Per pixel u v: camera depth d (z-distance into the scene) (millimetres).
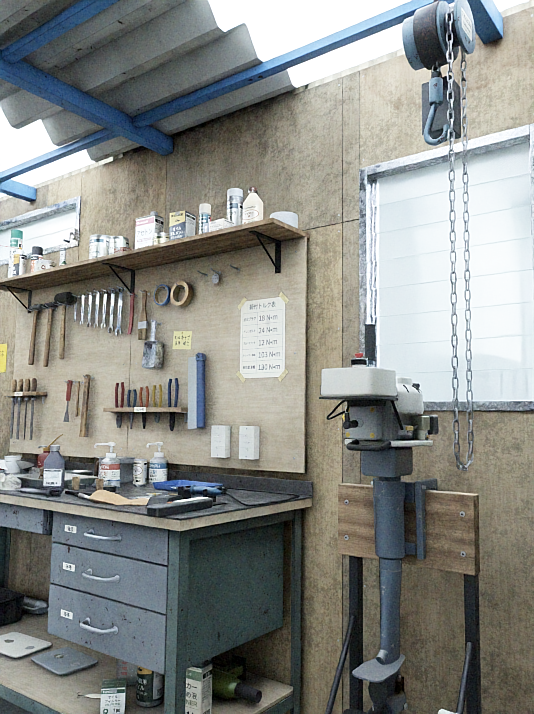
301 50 2099
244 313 2401
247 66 2226
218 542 1883
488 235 1945
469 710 1589
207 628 1826
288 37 2082
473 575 1611
